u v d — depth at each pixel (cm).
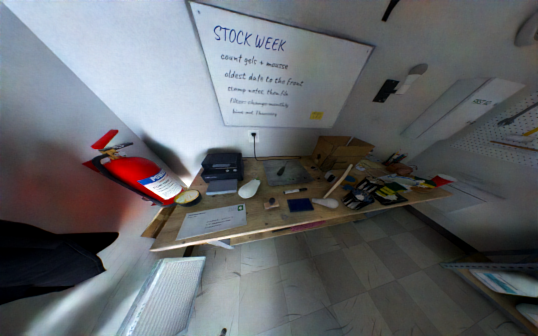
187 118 56.8
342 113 71.7
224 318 66.2
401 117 83.8
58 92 35.4
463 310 76.2
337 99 63.1
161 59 40.5
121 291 45.8
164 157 71.4
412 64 57.6
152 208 62.9
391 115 80.5
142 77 43.0
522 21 52.5
